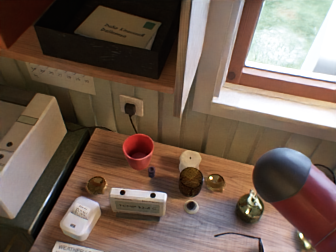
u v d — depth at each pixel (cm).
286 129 104.3
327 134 101.4
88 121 132.3
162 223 106.2
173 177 116.6
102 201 110.4
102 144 124.8
